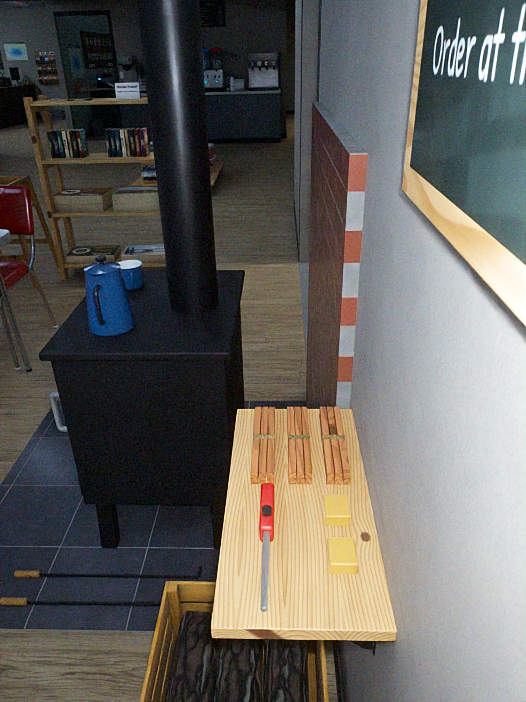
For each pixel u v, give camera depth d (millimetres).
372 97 862
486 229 327
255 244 4771
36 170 8300
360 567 778
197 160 1447
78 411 1560
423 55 470
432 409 526
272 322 3363
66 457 2251
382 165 780
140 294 1796
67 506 2002
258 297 3718
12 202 2992
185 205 1488
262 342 3130
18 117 14446
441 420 497
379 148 803
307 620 707
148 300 1749
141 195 3803
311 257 2070
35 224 5529
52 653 1512
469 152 356
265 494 864
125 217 5694
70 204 3853
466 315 429
